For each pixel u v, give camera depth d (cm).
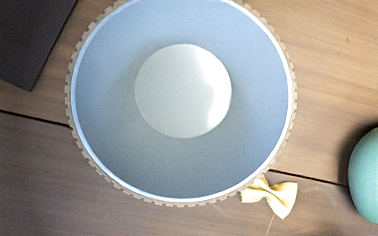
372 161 27.4
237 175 19.4
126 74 24.2
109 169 17.1
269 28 18.3
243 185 18.7
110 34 17.8
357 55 31.4
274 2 29.3
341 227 32.6
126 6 16.5
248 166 19.6
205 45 27.0
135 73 26.3
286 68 18.6
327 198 32.0
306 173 31.3
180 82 27.8
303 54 30.2
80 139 16.6
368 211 28.6
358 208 29.4
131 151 20.9
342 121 31.6
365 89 31.9
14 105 25.5
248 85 24.9
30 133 25.9
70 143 26.6
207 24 21.9
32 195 26.3
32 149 26.1
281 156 30.6
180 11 19.8
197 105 28.2
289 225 31.4
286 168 30.8
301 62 30.3
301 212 31.5
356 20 31.1
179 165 22.4
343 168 32.1
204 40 25.7
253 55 21.7
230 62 26.6
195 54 27.9
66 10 25.2
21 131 25.8
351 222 32.8
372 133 28.9
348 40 31.1
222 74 28.5
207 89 28.3
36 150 26.1
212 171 21.2
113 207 27.8
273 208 30.1
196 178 20.5
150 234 28.6
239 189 18.7
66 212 27.0
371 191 27.6
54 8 25.0
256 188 30.3
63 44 25.9
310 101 30.8
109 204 27.7
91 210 27.4
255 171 18.7
